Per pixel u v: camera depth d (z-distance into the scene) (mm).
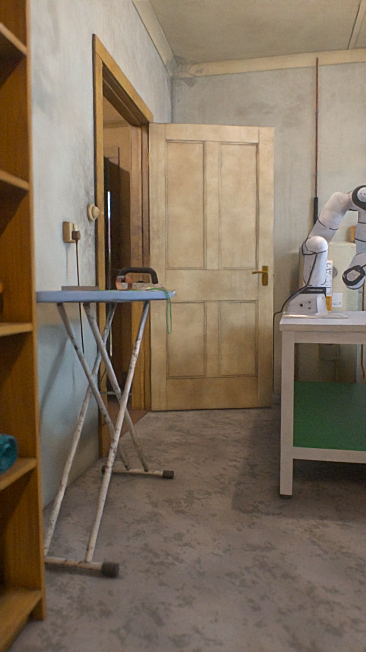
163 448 2565
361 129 3672
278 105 3783
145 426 2993
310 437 1982
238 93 3839
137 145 3277
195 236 3312
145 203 3295
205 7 3053
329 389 2968
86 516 1778
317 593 1308
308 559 1480
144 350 3373
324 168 3748
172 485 2067
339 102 3690
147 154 3267
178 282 3309
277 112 3789
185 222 3297
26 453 1173
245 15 3143
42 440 1838
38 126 1780
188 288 3320
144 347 3371
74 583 1361
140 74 3069
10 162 1126
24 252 1135
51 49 1870
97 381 2396
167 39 3446
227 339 3391
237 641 1127
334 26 3271
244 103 3836
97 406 2399
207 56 3701
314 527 1684
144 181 3285
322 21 3211
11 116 1117
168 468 2270
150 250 3270
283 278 3874
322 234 2350
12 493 1189
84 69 2190
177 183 3271
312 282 2322
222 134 3272
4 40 1032
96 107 2296
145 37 3172
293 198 3813
